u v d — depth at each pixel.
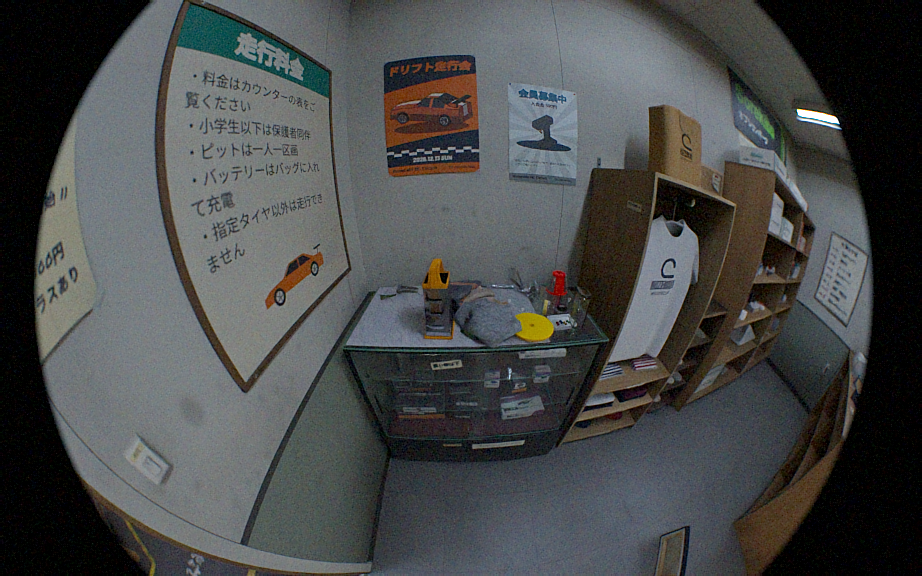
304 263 0.571
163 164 0.124
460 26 0.535
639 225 0.582
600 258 0.844
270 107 0.327
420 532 0.751
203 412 0.211
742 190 0.564
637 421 1.092
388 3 0.452
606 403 1.018
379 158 0.817
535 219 0.927
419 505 0.894
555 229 0.943
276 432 0.388
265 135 0.344
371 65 0.618
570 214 0.908
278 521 0.268
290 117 0.408
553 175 0.832
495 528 0.762
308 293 0.591
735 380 1.086
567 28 0.491
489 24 0.524
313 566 0.270
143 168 0.093
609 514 0.685
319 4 0.285
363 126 0.749
